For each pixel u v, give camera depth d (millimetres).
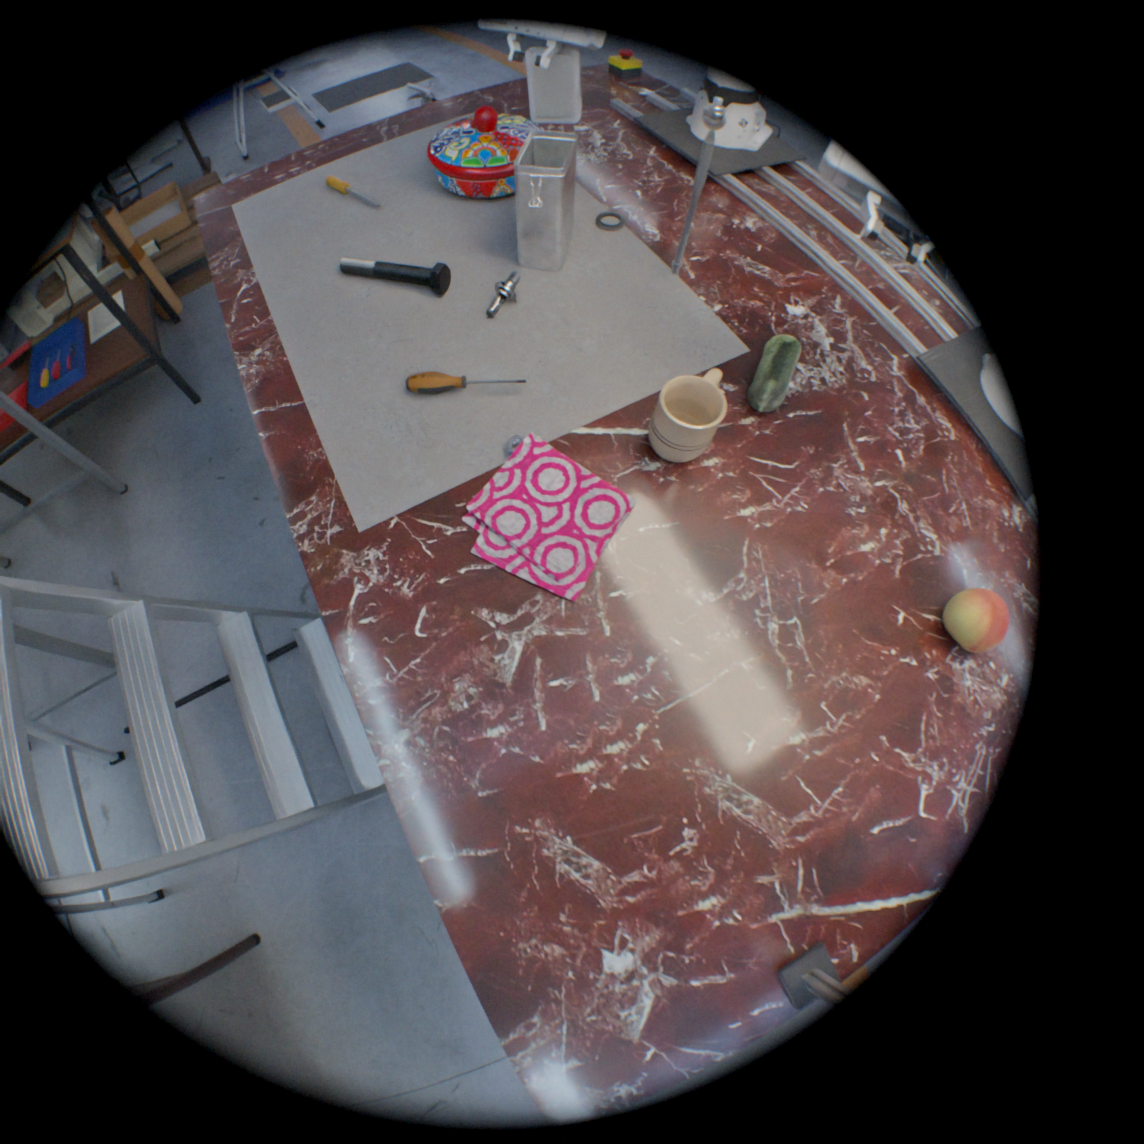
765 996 443
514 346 765
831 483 639
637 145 953
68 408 1534
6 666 533
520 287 811
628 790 535
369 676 605
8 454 1508
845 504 627
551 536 631
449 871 522
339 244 901
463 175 844
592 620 605
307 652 1191
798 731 537
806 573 600
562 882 508
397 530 672
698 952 469
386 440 724
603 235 845
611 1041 445
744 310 758
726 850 503
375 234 901
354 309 829
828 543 611
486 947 491
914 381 687
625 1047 441
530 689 583
